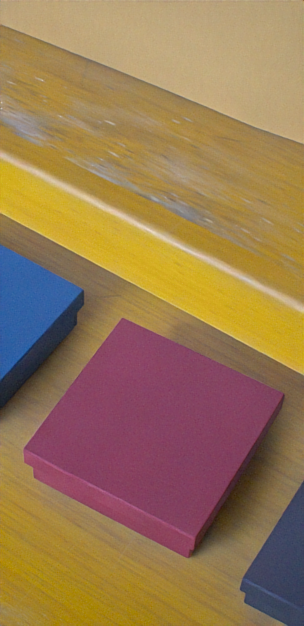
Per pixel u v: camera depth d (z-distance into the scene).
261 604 0.534
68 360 0.637
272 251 0.248
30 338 0.607
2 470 0.593
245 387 0.588
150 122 0.274
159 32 0.268
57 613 0.542
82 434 0.570
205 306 0.258
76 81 0.283
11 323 0.613
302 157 0.267
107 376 0.592
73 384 0.589
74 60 0.289
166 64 0.274
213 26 0.257
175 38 0.266
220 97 0.271
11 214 0.281
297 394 0.623
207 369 0.595
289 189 0.260
